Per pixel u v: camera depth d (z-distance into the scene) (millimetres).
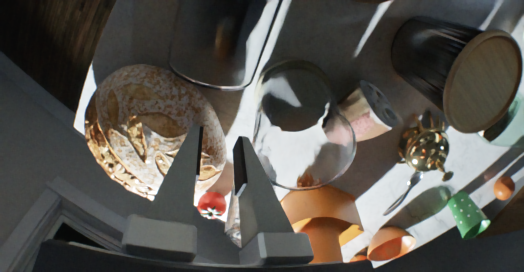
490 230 781
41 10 980
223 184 420
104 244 1173
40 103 1240
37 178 995
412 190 410
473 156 351
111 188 1348
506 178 361
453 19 222
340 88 298
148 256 55
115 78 245
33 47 1123
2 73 1080
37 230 841
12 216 769
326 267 61
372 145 350
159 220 62
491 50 129
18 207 820
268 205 88
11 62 1165
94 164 1354
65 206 1095
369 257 484
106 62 290
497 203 744
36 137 1115
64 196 1041
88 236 1130
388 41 254
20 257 692
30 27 1037
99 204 1203
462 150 344
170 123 253
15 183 870
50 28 1057
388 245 507
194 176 85
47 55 1165
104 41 271
